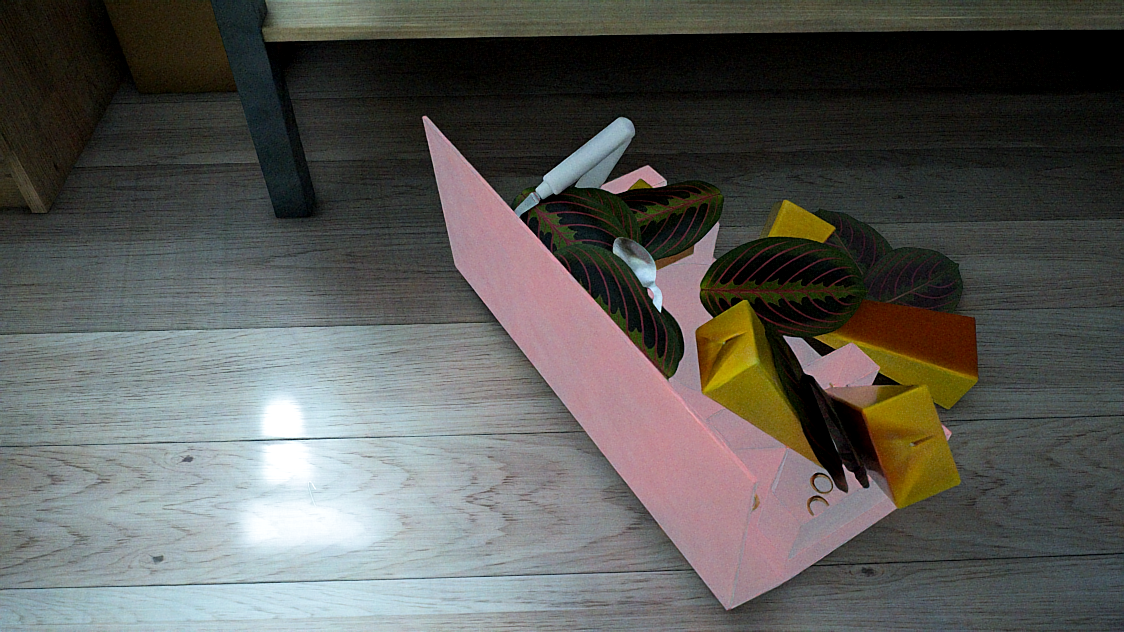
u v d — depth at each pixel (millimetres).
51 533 732
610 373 652
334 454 788
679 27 859
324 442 797
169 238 988
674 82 1209
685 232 823
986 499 756
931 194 1043
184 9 1103
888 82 1211
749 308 705
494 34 857
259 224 1004
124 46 1136
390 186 1052
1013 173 1071
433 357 866
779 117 1152
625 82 1209
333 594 696
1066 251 974
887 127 1137
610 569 711
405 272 949
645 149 1103
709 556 644
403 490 762
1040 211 1022
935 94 1191
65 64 1063
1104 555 719
